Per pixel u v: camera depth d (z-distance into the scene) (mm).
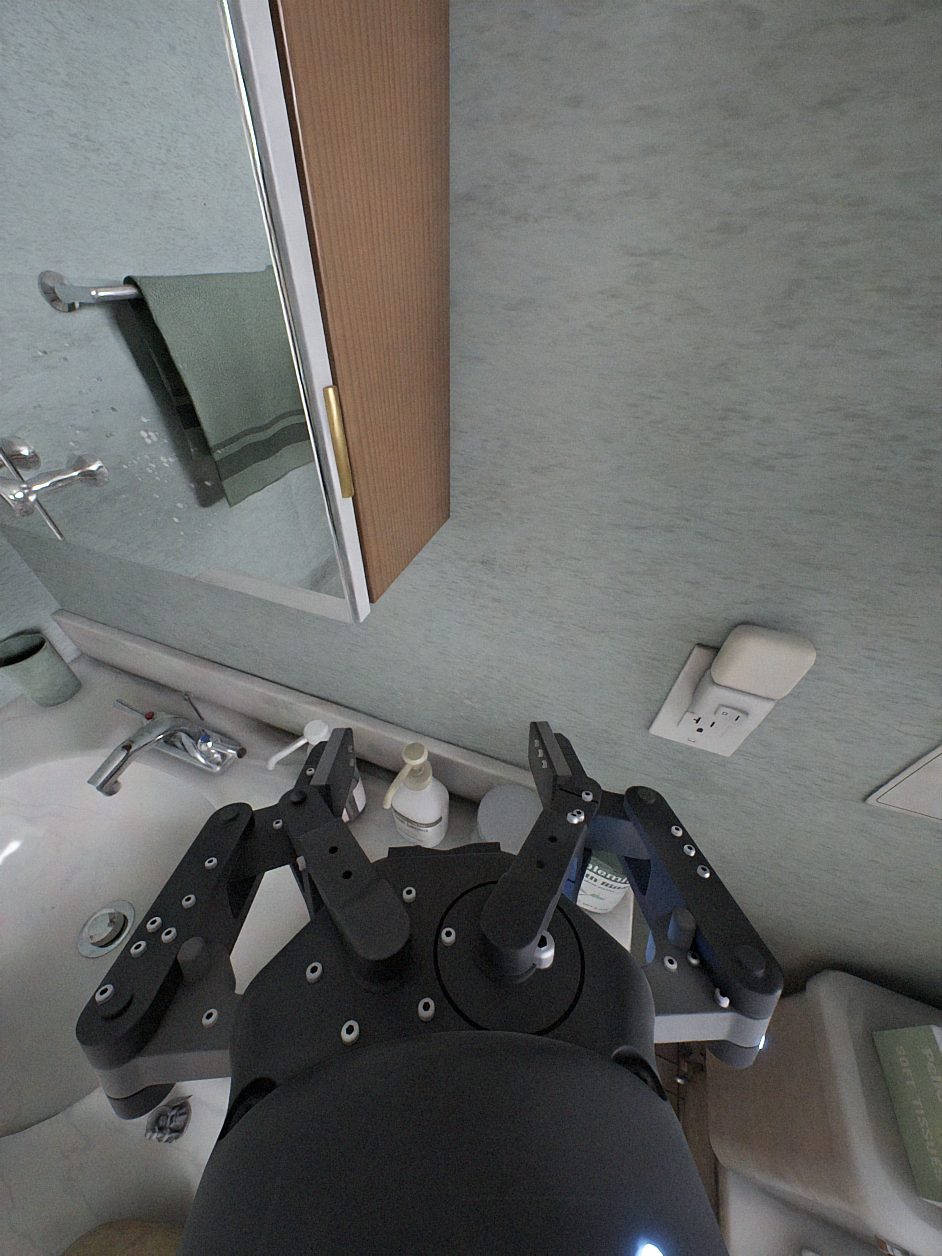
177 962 88
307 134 124
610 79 167
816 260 178
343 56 128
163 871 612
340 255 148
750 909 530
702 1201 53
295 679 574
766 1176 526
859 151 158
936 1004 516
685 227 185
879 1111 418
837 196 166
